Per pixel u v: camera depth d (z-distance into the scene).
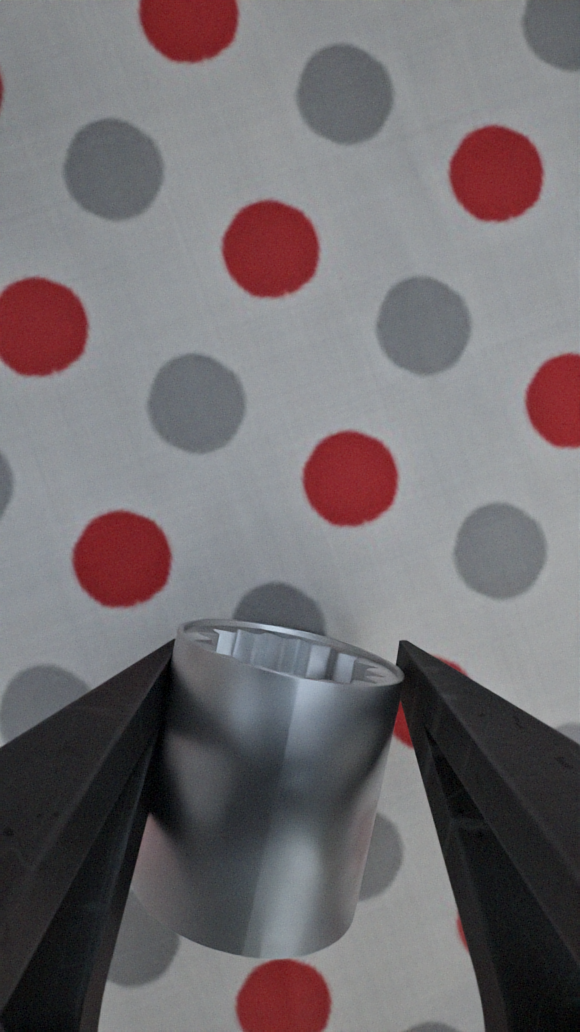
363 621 0.149
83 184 0.144
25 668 0.146
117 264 0.145
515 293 0.150
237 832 0.105
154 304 0.145
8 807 0.078
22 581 0.145
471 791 0.097
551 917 0.074
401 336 0.149
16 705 0.146
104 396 0.145
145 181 0.145
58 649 0.146
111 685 0.110
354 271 0.148
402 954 0.152
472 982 0.153
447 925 0.152
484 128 0.149
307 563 0.148
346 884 0.113
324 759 0.106
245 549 0.148
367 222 0.148
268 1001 0.150
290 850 0.105
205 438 0.147
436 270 0.149
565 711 0.152
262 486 0.148
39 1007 0.088
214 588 0.147
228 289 0.146
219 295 0.146
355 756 0.109
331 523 0.149
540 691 0.152
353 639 0.149
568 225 0.150
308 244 0.147
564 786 0.084
